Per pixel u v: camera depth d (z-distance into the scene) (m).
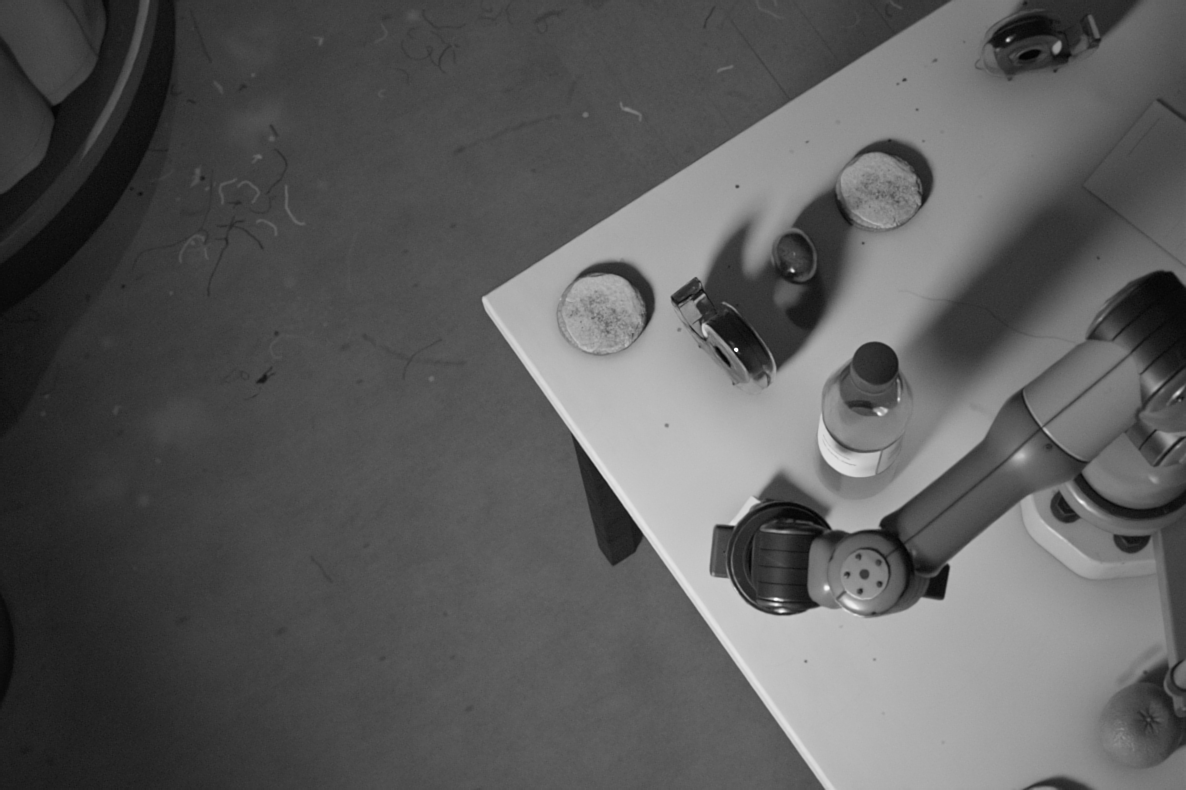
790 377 1.494
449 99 2.428
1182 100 1.548
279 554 2.250
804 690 1.414
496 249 2.356
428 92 2.434
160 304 2.365
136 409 2.322
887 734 1.399
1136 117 1.546
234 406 2.314
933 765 1.389
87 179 2.313
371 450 2.284
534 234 2.359
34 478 2.303
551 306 1.527
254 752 2.175
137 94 2.355
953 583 1.432
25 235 2.251
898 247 1.523
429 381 2.307
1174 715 1.345
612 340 1.504
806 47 2.417
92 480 2.297
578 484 2.252
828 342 1.501
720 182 1.552
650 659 2.179
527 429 2.278
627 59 2.429
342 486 2.272
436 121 2.419
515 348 1.525
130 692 2.208
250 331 2.345
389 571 2.234
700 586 1.446
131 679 2.213
